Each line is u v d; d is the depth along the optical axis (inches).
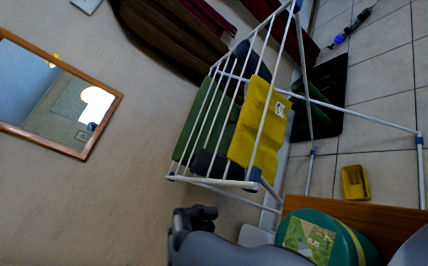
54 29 36.46
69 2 38.40
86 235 34.16
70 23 37.93
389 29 52.28
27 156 31.91
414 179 35.04
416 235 7.00
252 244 42.37
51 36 36.06
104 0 41.78
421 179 33.76
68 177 34.14
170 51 42.96
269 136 21.63
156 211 40.50
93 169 36.15
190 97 48.54
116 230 36.49
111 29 41.59
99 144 37.25
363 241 8.78
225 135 38.36
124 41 42.57
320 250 8.18
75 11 38.68
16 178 30.88
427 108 38.09
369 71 51.53
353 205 10.84
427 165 34.48
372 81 49.63
